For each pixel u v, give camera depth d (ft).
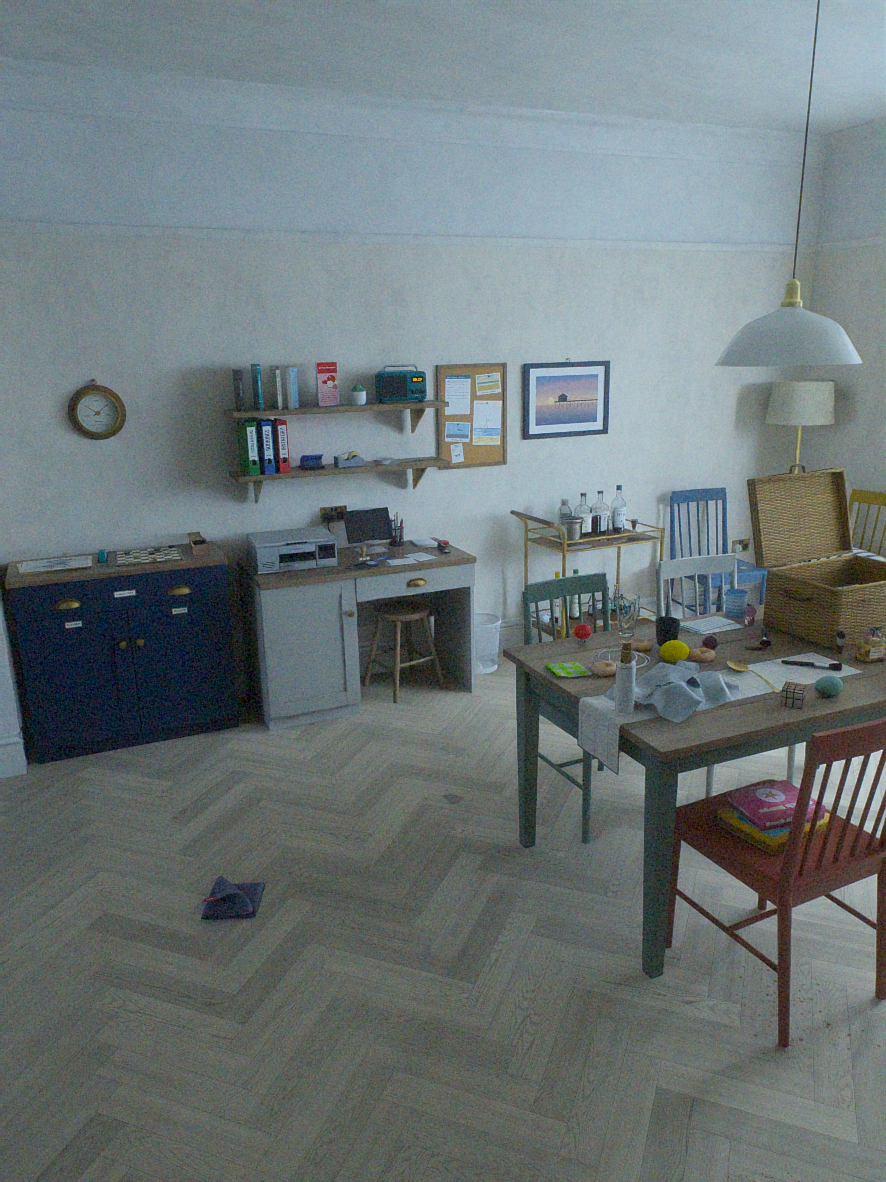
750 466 18.717
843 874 7.576
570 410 16.596
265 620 13.328
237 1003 8.164
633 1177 6.407
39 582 12.247
